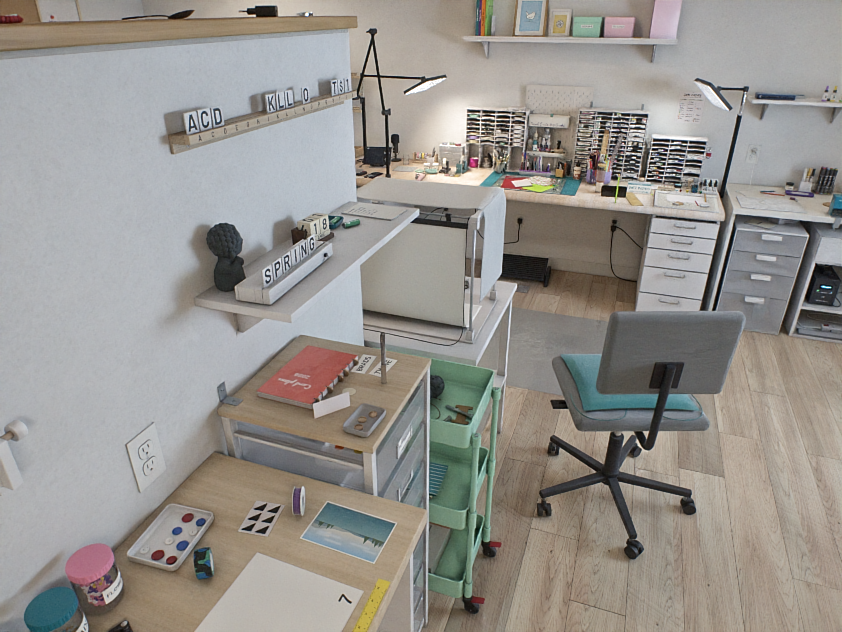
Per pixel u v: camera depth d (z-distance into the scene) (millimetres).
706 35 3552
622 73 3795
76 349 924
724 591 2011
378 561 1042
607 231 4261
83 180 889
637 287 4015
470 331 2008
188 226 1120
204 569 986
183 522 1116
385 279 2053
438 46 4114
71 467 949
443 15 4016
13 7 3797
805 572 2075
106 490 1027
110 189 938
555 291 4164
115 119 926
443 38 4080
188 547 1050
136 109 961
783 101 3378
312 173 1523
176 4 4657
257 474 1238
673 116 3800
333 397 1252
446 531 2076
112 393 1007
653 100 3800
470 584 1880
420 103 4330
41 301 854
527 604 1973
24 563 893
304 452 1244
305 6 4313
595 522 2288
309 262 1255
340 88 1524
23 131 789
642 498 2399
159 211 1044
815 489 2437
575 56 3847
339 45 1551
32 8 3915
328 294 1715
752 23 3448
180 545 1066
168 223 1070
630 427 2009
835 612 1935
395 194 2043
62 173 854
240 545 1073
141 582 1003
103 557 936
